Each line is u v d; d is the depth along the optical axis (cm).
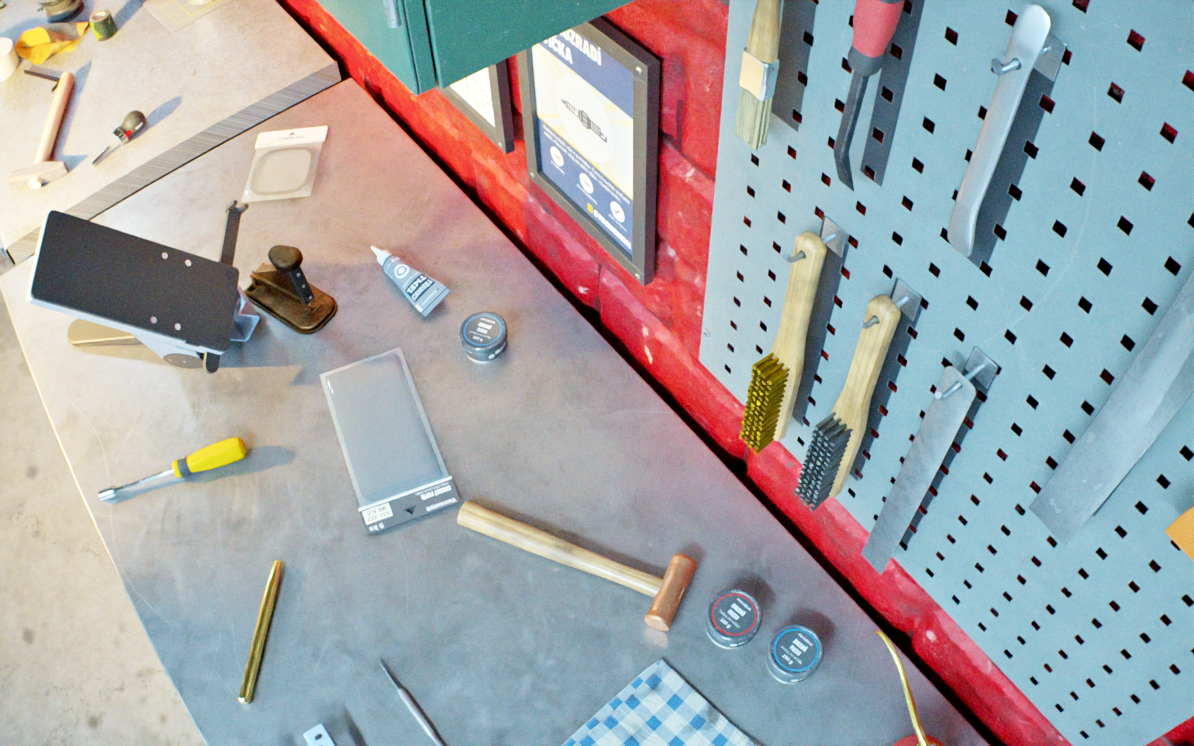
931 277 72.7
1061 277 61.1
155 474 123.1
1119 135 51.0
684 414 132.4
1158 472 61.5
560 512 121.3
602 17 96.8
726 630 108.9
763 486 123.9
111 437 128.1
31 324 139.7
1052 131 55.3
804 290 81.3
